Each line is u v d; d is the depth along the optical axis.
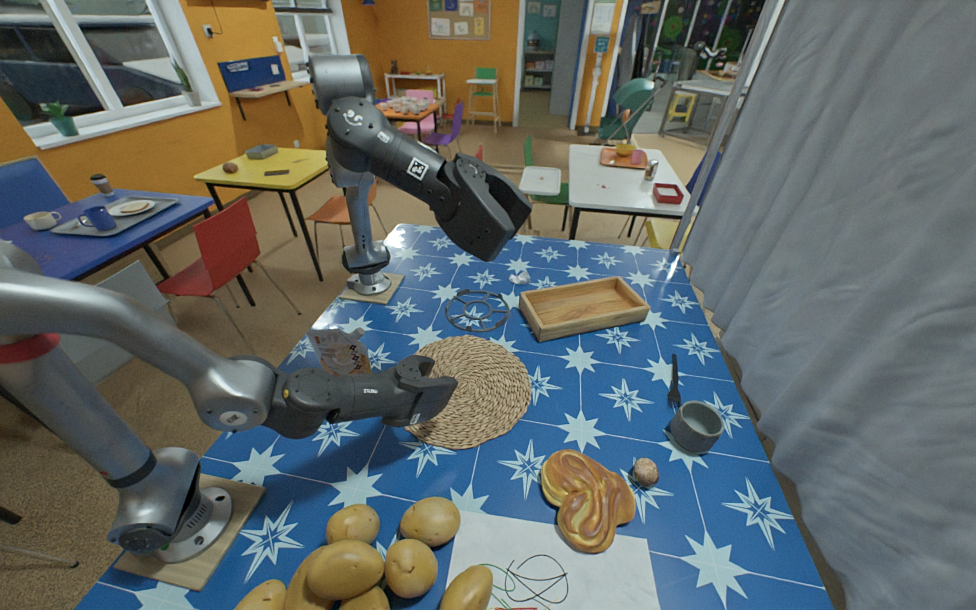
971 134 0.424
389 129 0.445
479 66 5.989
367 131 0.429
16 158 2.124
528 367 0.833
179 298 2.494
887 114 0.535
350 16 5.177
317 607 0.454
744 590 0.512
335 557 0.446
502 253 1.232
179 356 0.358
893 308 0.488
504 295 1.046
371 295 1.023
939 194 0.450
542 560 0.537
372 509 0.538
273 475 0.632
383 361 0.843
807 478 0.601
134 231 1.691
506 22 5.564
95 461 0.402
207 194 3.344
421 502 0.555
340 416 0.473
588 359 0.854
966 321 0.403
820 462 0.579
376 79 6.121
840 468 0.537
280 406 0.428
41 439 1.664
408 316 0.969
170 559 0.517
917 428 0.436
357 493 0.610
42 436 1.676
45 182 2.206
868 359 0.506
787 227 0.713
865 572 0.486
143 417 1.759
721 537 0.564
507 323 0.951
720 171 1.016
